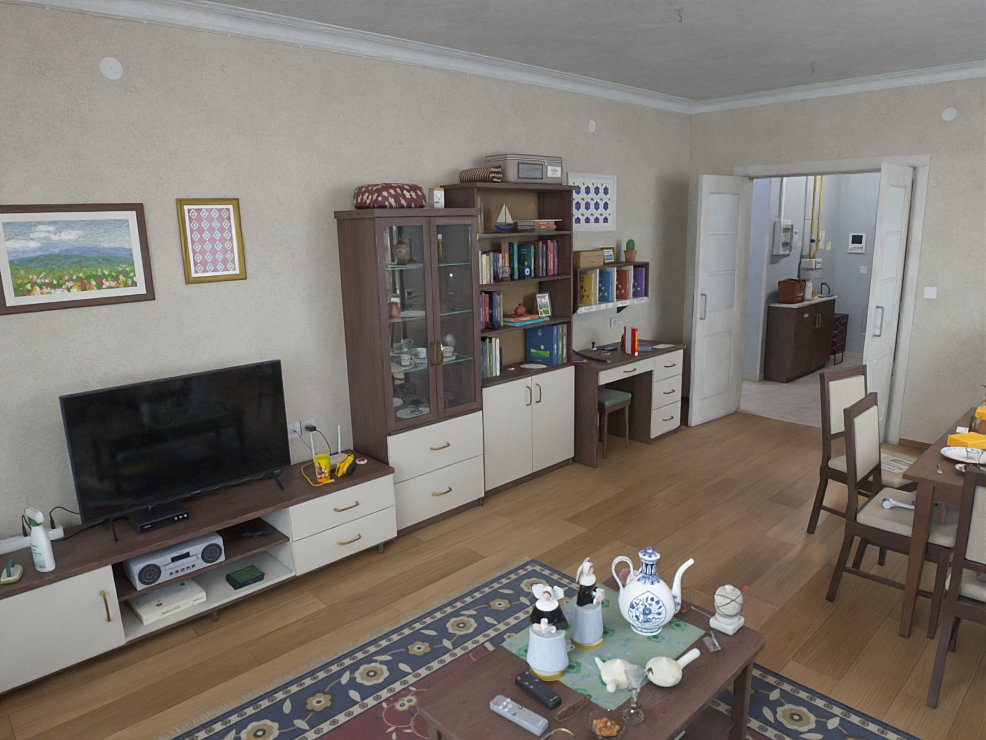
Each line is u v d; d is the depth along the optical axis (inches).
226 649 110.72
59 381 110.75
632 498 168.31
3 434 106.12
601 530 151.30
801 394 262.41
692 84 196.32
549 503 166.68
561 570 134.29
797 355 279.72
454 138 161.29
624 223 214.06
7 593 92.80
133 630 108.45
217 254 125.84
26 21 99.57
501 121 170.97
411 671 104.32
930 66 172.75
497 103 169.09
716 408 231.36
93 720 94.14
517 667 78.09
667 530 150.33
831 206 313.71
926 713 91.33
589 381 185.40
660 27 137.12
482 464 162.90
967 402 185.63
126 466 110.34
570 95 187.46
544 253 177.44
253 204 129.51
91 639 102.03
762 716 92.33
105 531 111.47
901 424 199.60
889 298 187.55
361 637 113.59
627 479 180.79
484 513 161.85
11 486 107.96
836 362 318.54
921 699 94.13
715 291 220.41
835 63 170.04
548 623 75.23
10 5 97.81
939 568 105.05
